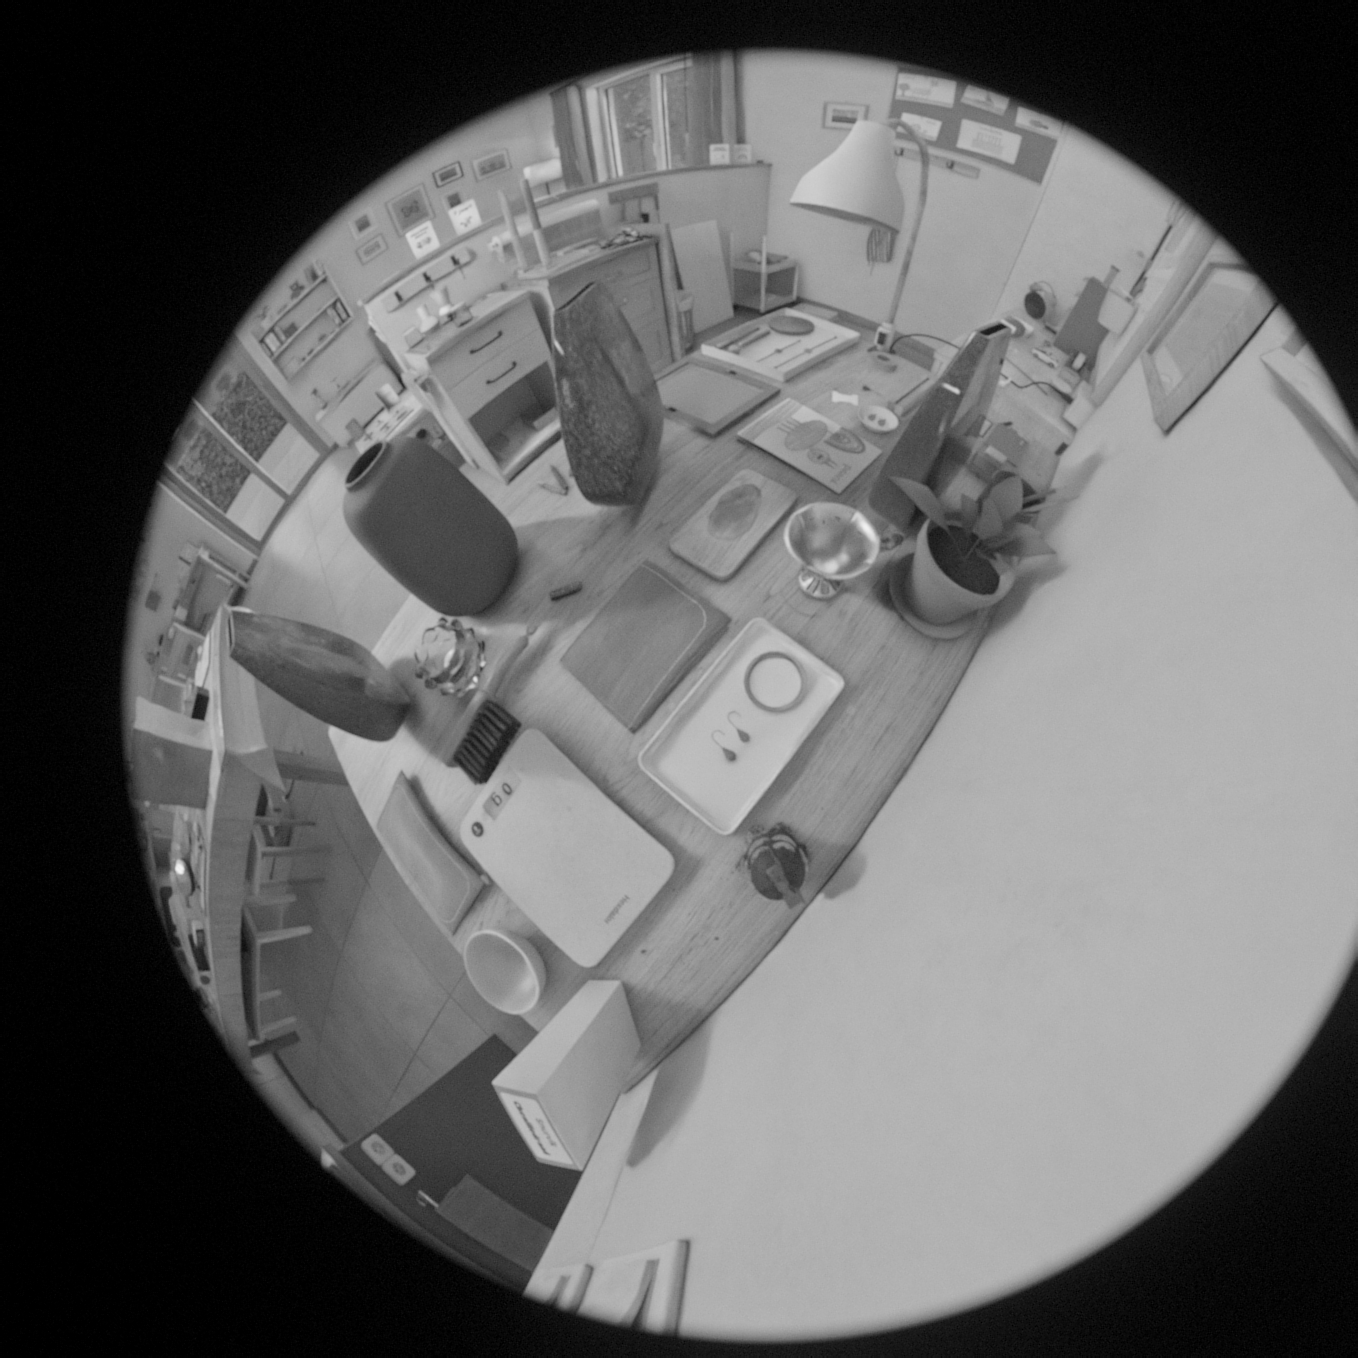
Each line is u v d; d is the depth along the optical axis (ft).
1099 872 0.319
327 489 4.807
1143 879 0.250
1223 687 0.249
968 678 1.323
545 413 4.570
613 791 1.241
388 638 1.340
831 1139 0.294
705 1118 0.523
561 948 1.043
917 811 0.982
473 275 2.053
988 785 0.724
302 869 2.909
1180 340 0.409
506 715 1.205
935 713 1.344
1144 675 0.420
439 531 0.916
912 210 2.871
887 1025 0.440
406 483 0.726
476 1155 1.085
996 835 0.581
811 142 1.973
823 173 0.521
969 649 1.410
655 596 1.378
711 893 1.175
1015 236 2.374
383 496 0.681
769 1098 0.469
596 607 1.397
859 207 0.625
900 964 0.547
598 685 1.305
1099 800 0.393
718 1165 0.350
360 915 2.932
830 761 1.292
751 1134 0.396
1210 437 0.340
